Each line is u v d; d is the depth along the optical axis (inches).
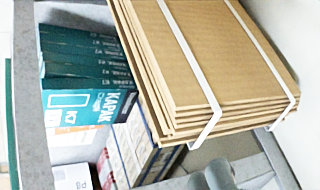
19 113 11.75
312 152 15.96
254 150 20.24
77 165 33.01
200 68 12.27
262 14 19.00
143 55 12.61
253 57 14.91
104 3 19.72
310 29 15.74
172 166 30.24
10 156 41.70
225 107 11.72
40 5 17.23
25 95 12.43
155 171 26.01
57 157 30.72
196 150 26.45
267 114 13.77
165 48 12.11
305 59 16.21
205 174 5.33
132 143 25.79
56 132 23.04
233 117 12.27
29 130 11.51
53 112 17.14
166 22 13.41
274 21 18.13
